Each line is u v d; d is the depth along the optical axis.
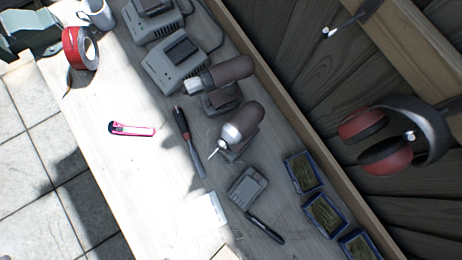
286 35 0.652
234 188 0.770
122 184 0.818
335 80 0.585
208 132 0.857
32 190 1.669
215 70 0.640
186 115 0.869
